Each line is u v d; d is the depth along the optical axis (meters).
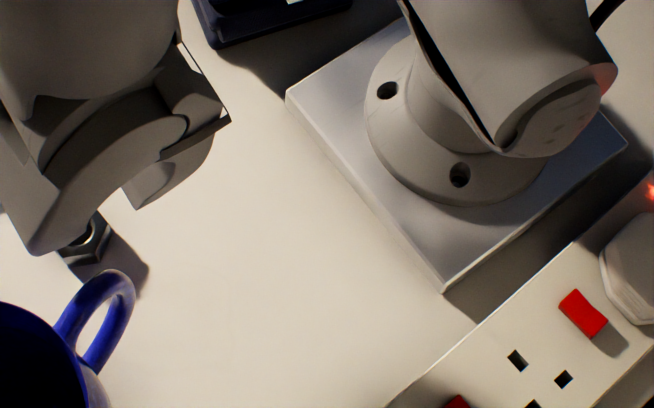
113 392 0.519
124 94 0.350
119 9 0.285
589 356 0.506
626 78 0.606
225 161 0.571
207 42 0.593
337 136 0.561
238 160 0.572
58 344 0.416
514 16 0.429
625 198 0.540
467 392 0.496
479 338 0.506
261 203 0.563
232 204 0.562
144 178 0.432
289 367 0.530
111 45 0.303
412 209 0.547
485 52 0.442
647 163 0.585
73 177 0.353
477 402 0.494
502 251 0.560
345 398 0.525
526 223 0.548
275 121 0.582
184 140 0.380
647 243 0.499
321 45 0.602
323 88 0.572
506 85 0.437
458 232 0.544
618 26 0.620
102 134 0.346
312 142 0.578
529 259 0.559
